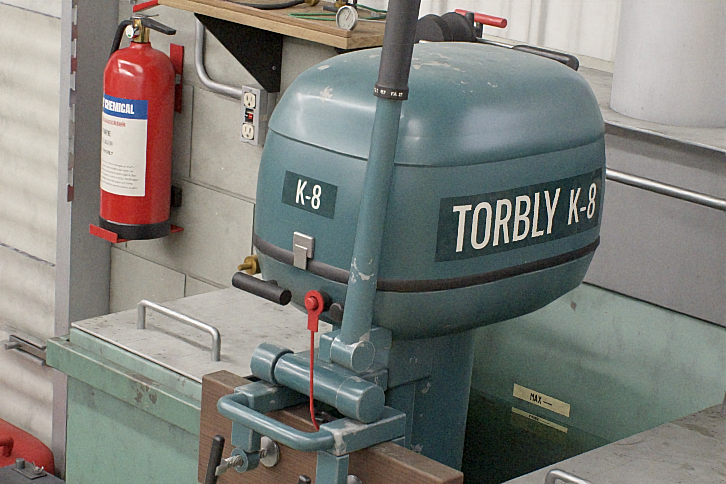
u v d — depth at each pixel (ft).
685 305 9.453
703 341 9.368
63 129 13.146
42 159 13.559
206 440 7.915
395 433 7.308
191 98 12.685
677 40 8.314
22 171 13.786
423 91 6.976
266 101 12.020
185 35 12.631
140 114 12.360
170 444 8.234
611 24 10.120
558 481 7.226
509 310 7.387
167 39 12.771
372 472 7.218
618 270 9.722
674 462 7.493
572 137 7.360
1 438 13.106
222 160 12.556
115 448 8.529
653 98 8.422
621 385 9.780
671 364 9.530
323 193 7.025
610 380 9.827
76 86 12.997
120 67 12.327
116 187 12.520
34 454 13.346
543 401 10.175
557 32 10.401
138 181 12.486
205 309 8.964
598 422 9.928
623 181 8.318
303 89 7.211
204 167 12.700
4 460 13.182
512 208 7.146
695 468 7.447
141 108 12.350
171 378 8.157
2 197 14.022
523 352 10.229
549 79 7.360
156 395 8.143
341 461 7.117
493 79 7.164
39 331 13.823
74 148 13.116
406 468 7.081
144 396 8.206
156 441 8.302
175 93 12.773
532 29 10.494
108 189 12.566
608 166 9.665
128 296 13.520
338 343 6.858
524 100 7.187
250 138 12.079
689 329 9.418
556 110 7.301
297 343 8.577
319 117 7.085
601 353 9.843
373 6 11.373
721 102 8.397
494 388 10.421
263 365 7.461
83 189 13.261
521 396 10.283
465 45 7.662
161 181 12.575
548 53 7.865
